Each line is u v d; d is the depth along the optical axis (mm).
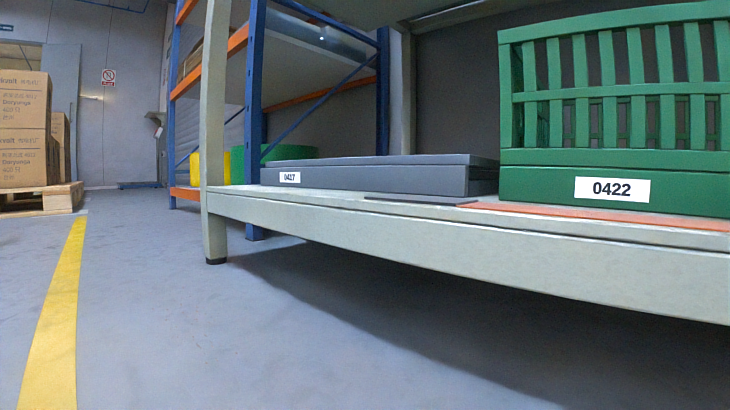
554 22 214
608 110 198
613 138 198
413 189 330
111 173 3605
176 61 1317
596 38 659
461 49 940
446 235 208
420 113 1075
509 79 249
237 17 1330
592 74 683
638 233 127
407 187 335
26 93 998
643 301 126
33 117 1040
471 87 934
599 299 142
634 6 575
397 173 343
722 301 98
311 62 1005
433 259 216
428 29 976
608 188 202
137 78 3719
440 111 1020
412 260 229
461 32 931
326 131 1428
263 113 1756
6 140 955
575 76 212
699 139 154
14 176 999
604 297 140
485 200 268
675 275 114
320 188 433
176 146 3137
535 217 166
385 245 246
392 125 1165
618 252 135
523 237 171
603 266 140
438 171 308
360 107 1270
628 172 190
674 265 115
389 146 1183
